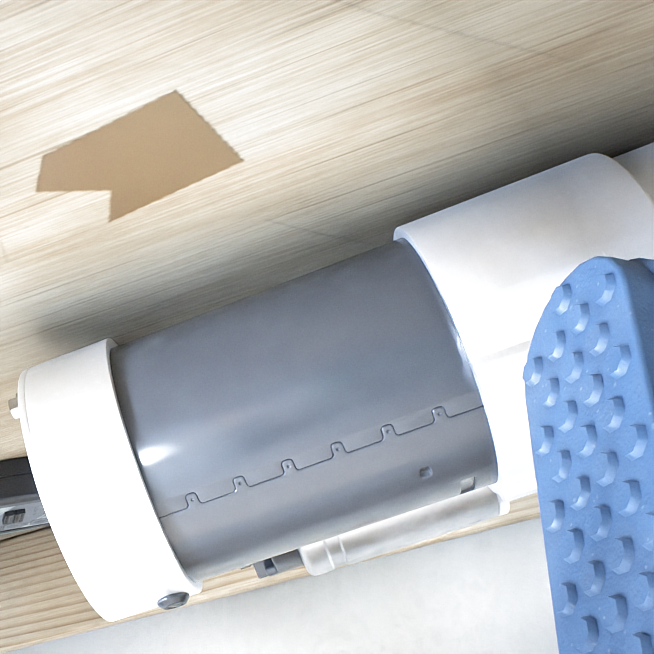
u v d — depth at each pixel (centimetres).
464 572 65.9
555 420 10.3
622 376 9.5
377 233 38.3
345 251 39.2
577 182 32.8
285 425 33.1
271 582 66.2
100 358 35.9
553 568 9.9
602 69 30.8
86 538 34.2
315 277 35.4
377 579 67.5
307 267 39.9
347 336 33.1
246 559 35.9
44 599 70.7
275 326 34.2
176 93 27.5
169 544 34.5
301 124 30.3
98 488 33.9
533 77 30.4
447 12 26.7
